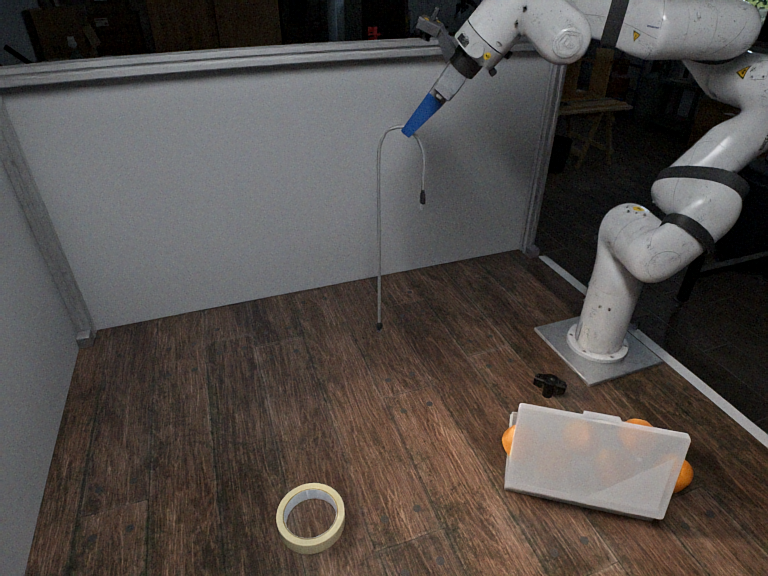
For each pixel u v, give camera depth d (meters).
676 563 0.647
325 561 0.658
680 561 0.649
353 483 0.760
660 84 4.946
